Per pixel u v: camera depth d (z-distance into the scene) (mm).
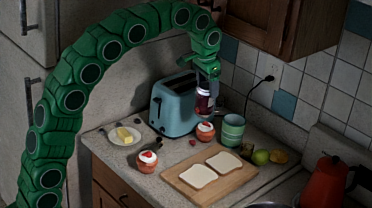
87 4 1544
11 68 1800
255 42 1373
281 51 1324
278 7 1270
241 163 1624
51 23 1478
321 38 1408
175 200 1472
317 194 1413
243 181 1563
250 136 1834
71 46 1212
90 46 1166
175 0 1282
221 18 1448
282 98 1767
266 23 1330
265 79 1743
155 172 1586
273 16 1293
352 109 1541
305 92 1676
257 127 1897
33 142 1216
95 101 1767
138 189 1525
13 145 2071
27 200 1270
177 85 1750
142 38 1230
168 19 1258
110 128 1790
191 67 2074
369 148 1530
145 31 1227
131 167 1596
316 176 1411
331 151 1580
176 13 1266
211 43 1402
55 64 1565
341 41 1499
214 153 1683
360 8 1408
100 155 1662
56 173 1254
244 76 1885
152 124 1796
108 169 1712
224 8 1425
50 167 1235
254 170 1616
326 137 1581
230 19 1421
